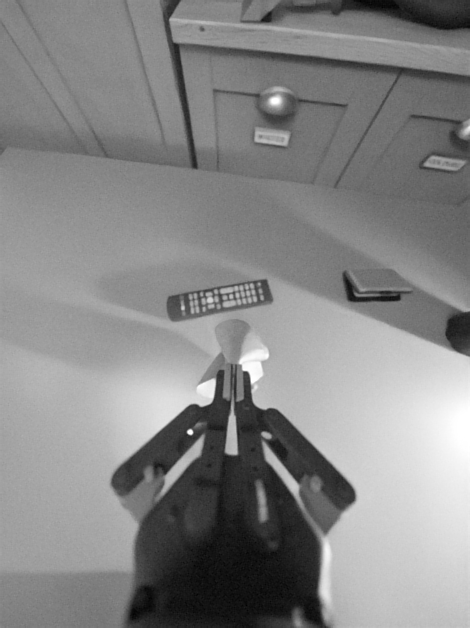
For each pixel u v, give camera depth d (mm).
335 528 293
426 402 343
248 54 403
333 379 356
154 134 602
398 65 365
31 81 522
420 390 349
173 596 68
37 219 467
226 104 497
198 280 416
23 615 266
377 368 360
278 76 425
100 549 288
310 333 381
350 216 461
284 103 450
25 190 495
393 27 354
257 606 67
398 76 391
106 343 379
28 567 282
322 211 466
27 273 425
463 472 311
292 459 115
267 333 381
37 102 570
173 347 375
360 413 339
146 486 101
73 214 470
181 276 419
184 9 379
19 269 428
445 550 283
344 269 420
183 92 514
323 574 74
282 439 118
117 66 467
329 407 342
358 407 342
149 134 605
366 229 450
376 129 475
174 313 370
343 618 263
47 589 275
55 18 409
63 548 288
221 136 570
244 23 360
